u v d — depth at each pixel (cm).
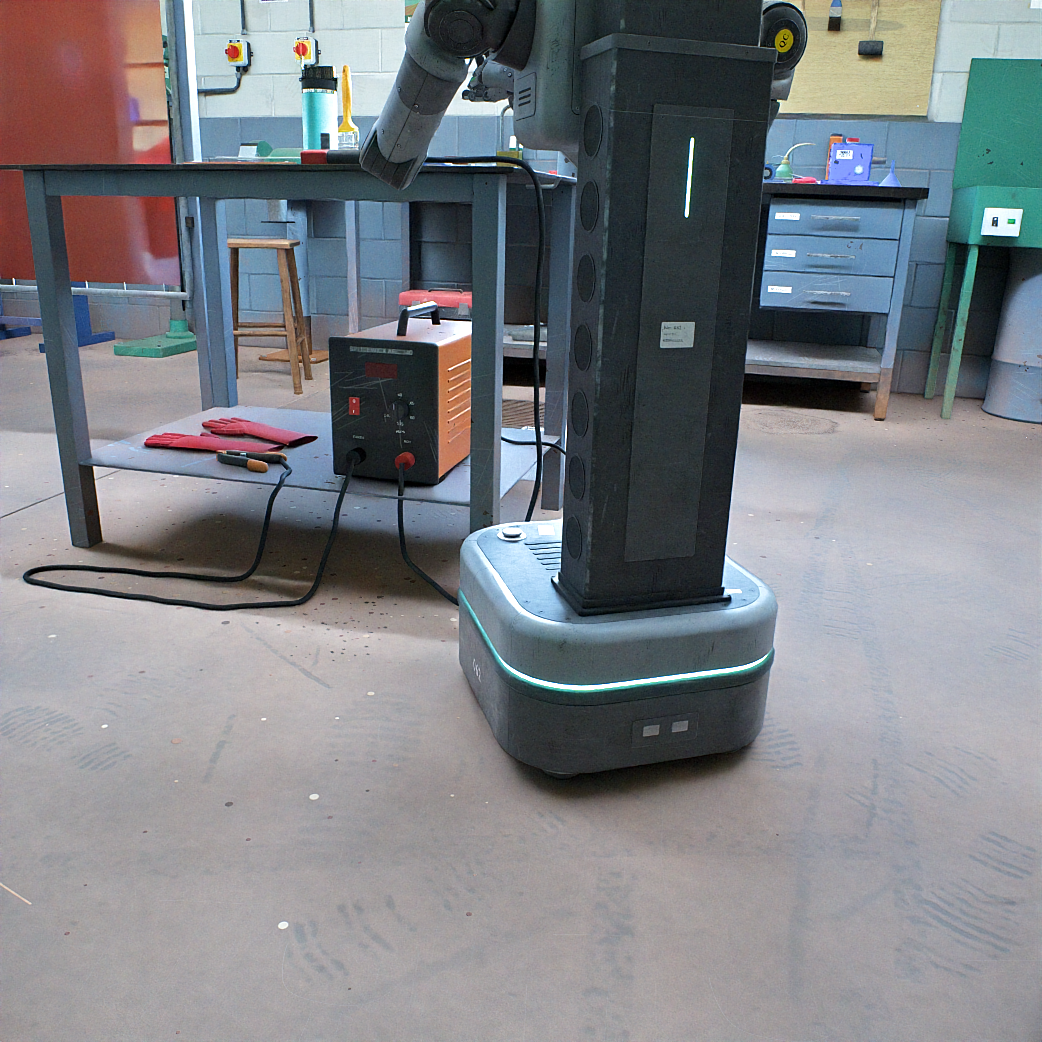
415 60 120.8
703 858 114.2
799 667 163.7
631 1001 92.8
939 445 329.2
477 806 123.2
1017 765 135.1
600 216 108.4
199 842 114.3
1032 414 370.2
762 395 410.3
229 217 486.2
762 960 98.4
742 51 105.1
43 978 92.8
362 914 103.5
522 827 119.2
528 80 118.3
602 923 103.2
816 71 392.1
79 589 185.6
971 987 95.0
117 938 98.5
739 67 105.8
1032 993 94.2
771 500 259.3
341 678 155.5
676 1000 93.1
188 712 143.5
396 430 188.6
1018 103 373.7
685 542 124.5
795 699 152.8
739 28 105.8
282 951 97.8
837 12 379.6
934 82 384.4
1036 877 111.6
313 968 95.7
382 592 190.5
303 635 170.5
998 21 371.4
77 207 270.1
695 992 94.1
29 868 108.4
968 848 116.8
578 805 124.0
